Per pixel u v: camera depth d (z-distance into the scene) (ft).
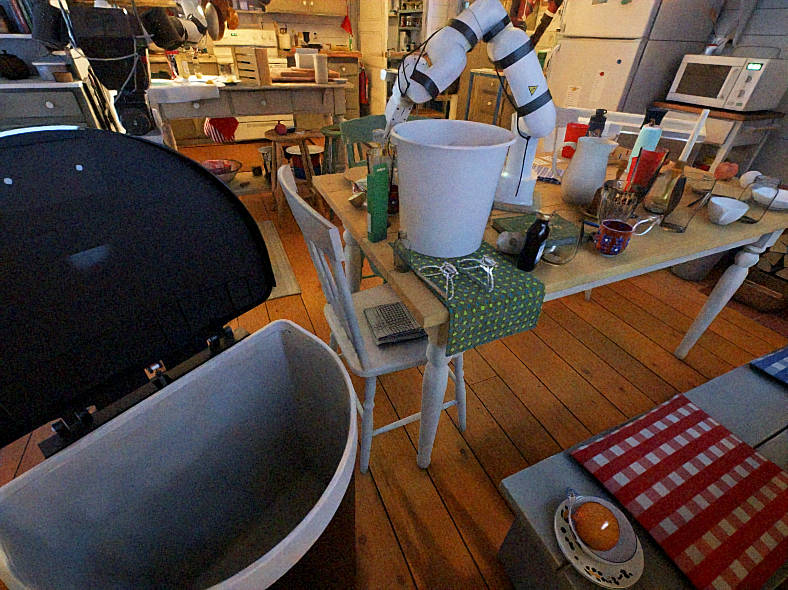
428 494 3.853
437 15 17.474
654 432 2.671
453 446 4.311
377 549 3.429
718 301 4.929
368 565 3.325
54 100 6.883
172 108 7.625
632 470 2.437
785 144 8.036
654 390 5.092
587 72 9.300
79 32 4.918
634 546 2.050
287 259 7.646
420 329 3.652
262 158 9.690
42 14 5.014
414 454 4.214
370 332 3.692
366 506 3.737
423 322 2.329
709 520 2.189
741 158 8.771
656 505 2.261
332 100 8.831
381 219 3.019
